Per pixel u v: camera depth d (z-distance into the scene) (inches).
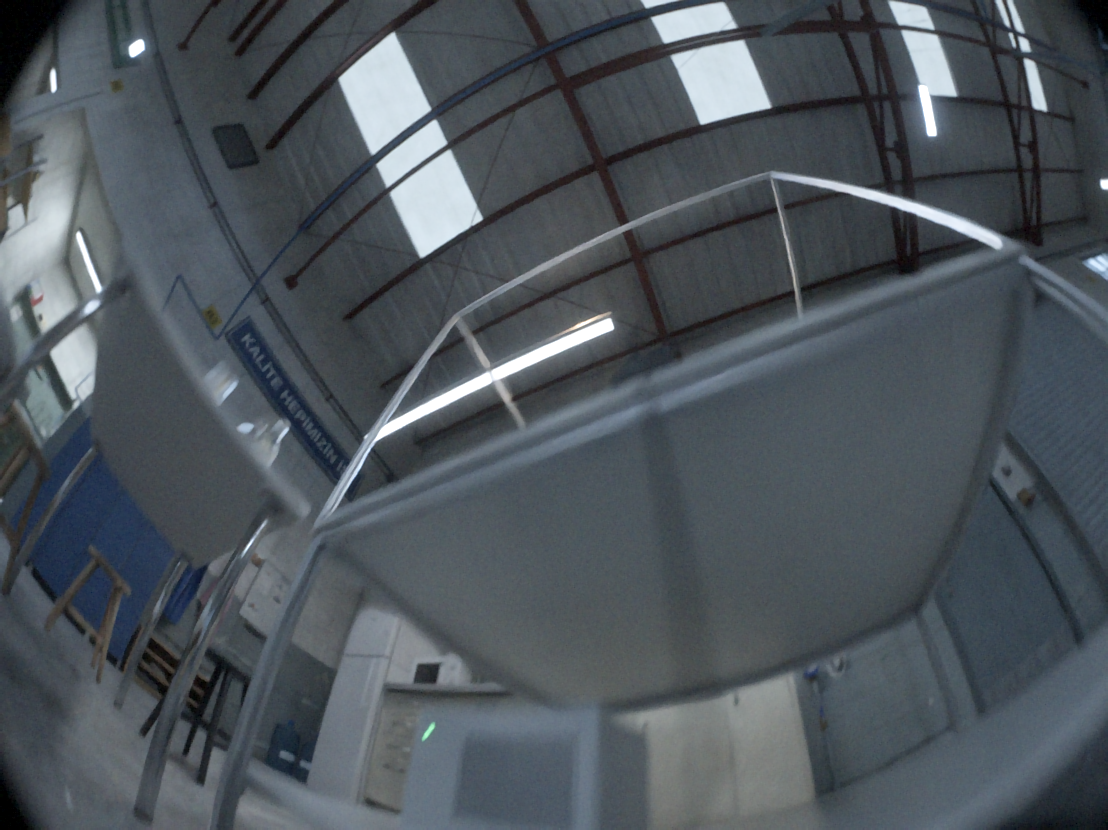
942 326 13.37
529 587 27.35
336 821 9.50
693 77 116.16
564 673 38.57
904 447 18.35
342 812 12.34
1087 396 38.77
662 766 46.36
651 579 26.24
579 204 152.55
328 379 163.83
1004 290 10.08
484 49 113.75
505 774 16.11
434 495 20.17
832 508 21.65
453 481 20.43
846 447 18.58
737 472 19.93
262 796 11.32
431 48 112.29
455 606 30.06
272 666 16.87
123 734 11.50
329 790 55.83
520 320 183.22
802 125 117.43
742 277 160.74
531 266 168.41
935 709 39.22
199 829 8.77
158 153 61.64
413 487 21.55
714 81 115.59
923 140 100.41
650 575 25.93
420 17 101.84
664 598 27.88
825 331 14.37
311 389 152.19
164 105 55.05
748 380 15.21
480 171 145.87
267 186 131.26
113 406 20.57
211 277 100.88
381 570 27.62
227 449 23.10
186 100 66.84
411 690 74.60
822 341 14.03
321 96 119.32
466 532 23.77
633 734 20.47
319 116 125.50
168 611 60.49
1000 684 31.35
